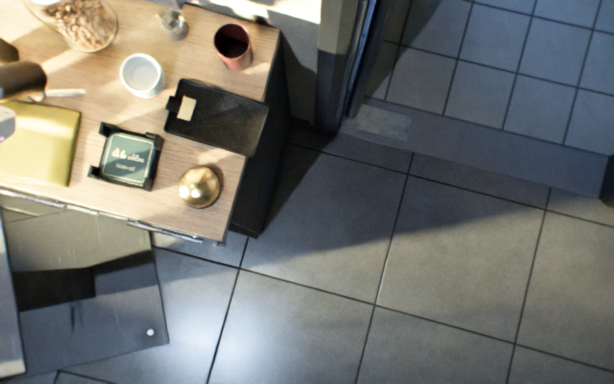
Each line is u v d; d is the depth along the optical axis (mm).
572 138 2212
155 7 1321
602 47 2242
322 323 2147
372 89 2226
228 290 2157
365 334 2145
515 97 2225
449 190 2193
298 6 1178
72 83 1305
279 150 2028
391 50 2239
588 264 2171
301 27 1281
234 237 2174
